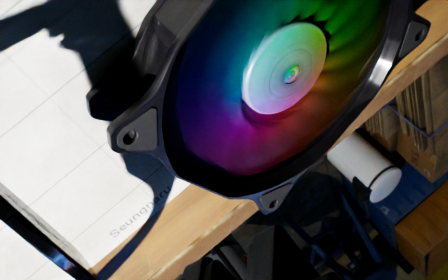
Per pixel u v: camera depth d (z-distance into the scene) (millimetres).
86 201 219
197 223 276
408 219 2163
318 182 2309
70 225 222
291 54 202
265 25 194
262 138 233
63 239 177
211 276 105
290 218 2294
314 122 250
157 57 178
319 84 232
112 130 171
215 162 224
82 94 185
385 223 2267
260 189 244
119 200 230
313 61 213
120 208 233
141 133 177
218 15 198
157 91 171
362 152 2067
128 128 173
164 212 254
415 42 240
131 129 174
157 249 270
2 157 182
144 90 193
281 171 251
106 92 185
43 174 197
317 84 231
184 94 192
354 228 2348
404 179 2255
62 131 190
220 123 212
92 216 226
